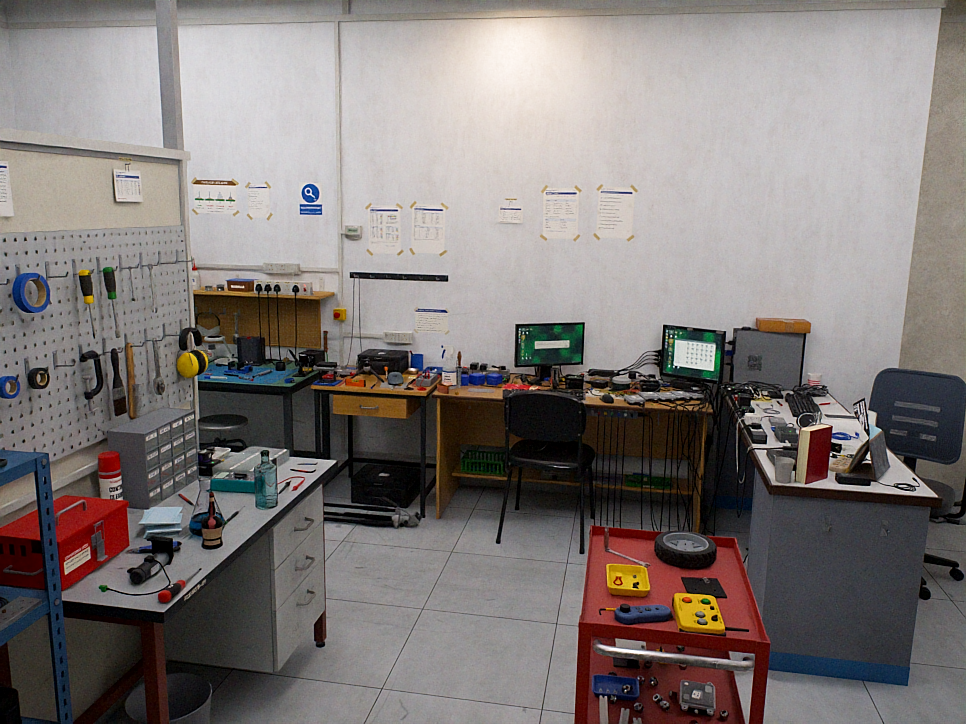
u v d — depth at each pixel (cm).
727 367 464.3
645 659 170.8
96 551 214.1
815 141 433.6
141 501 256.6
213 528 227.2
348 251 493.1
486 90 460.2
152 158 279.9
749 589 198.0
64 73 505.5
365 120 476.2
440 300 488.2
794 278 448.6
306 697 286.5
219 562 220.6
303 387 466.3
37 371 222.0
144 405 280.3
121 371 266.3
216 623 272.8
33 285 224.6
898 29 416.4
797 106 432.0
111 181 259.0
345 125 478.9
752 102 435.7
